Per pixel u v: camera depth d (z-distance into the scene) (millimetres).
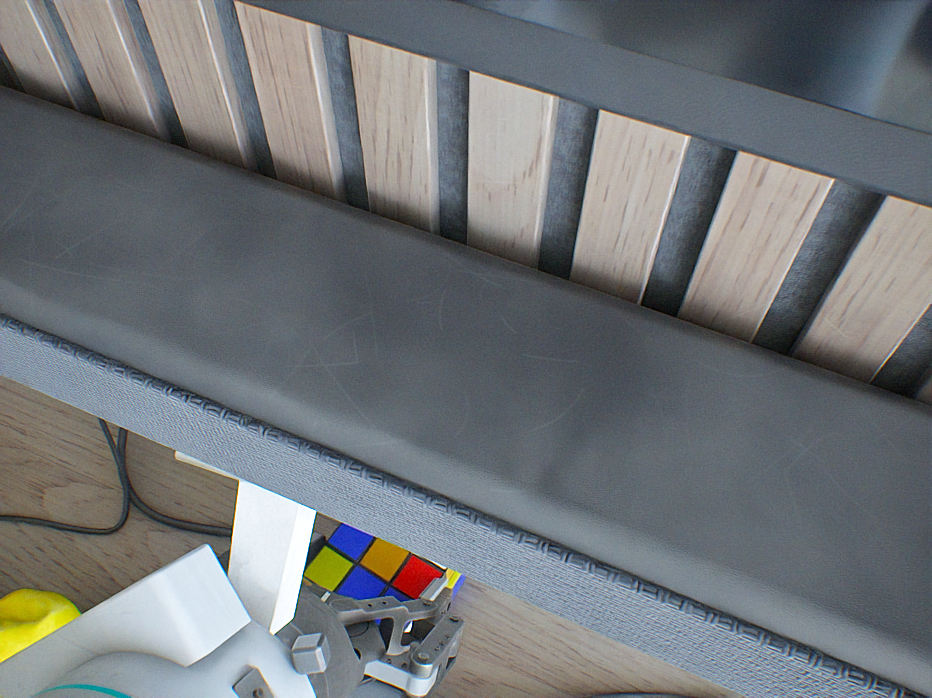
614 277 295
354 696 482
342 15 152
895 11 111
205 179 307
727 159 246
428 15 144
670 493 242
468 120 275
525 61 143
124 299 277
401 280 283
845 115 127
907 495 243
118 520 603
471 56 147
